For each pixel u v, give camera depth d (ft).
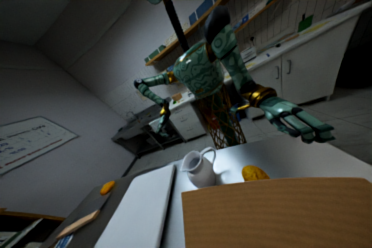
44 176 4.964
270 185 0.537
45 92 5.872
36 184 4.808
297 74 3.998
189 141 6.698
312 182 0.496
